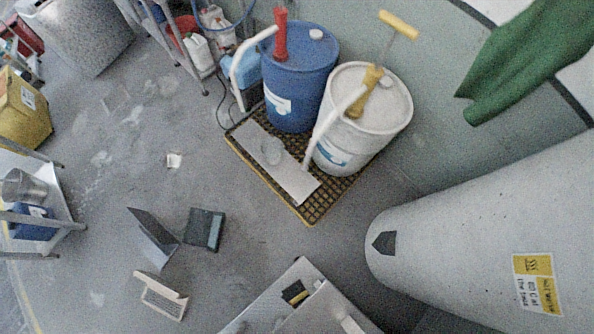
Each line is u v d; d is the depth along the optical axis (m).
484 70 0.542
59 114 1.652
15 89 1.199
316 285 1.021
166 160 1.491
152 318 1.093
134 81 1.784
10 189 1.003
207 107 1.667
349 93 0.830
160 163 1.482
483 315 0.412
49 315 1.002
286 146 1.399
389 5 0.695
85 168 1.449
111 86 1.768
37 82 1.846
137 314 1.093
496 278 0.363
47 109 1.608
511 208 0.369
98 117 1.632
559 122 0.449
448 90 0.753
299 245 1.303
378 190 1.443
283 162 1.172
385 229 1.030
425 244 0.664
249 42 0.694
